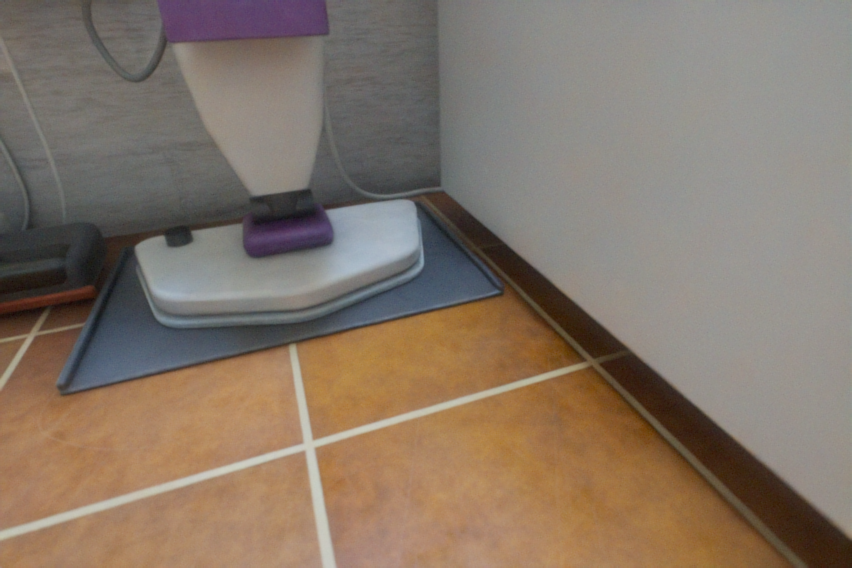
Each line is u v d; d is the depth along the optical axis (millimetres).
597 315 306
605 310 297
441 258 478
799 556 218
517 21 328
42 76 473
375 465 268
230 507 248
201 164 559
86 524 242
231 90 355
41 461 278
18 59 461
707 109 203
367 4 544
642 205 250
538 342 361
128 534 237
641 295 264
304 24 286
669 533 229
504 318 390
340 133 597
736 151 194
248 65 350
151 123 523
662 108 225
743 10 180
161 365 345
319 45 366
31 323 405
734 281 207
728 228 204
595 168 280
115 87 498
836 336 171
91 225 464
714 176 206
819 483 188
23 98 476
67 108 492
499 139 386
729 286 209
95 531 239
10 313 420
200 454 279
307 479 262
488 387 320
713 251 214
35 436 295
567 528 233
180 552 228
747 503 241
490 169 412
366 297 413
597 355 345
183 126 535
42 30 458
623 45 241
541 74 313
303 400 315
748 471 257
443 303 405
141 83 504
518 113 350
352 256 422
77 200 532
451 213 591
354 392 320
